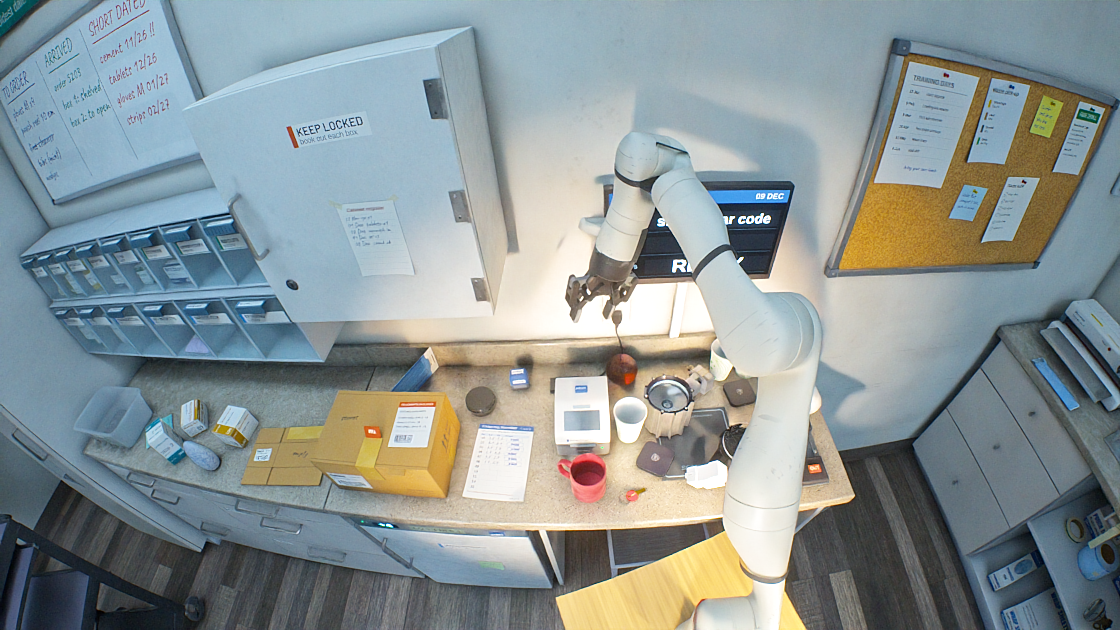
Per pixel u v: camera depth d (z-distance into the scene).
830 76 0.687
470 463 0.996
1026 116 0.649
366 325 1.173
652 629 0.672
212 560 1.509
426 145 0.568
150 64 0.643
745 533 0.418
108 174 0.808
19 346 0.797
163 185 0.855
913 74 0.644
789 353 0.388
